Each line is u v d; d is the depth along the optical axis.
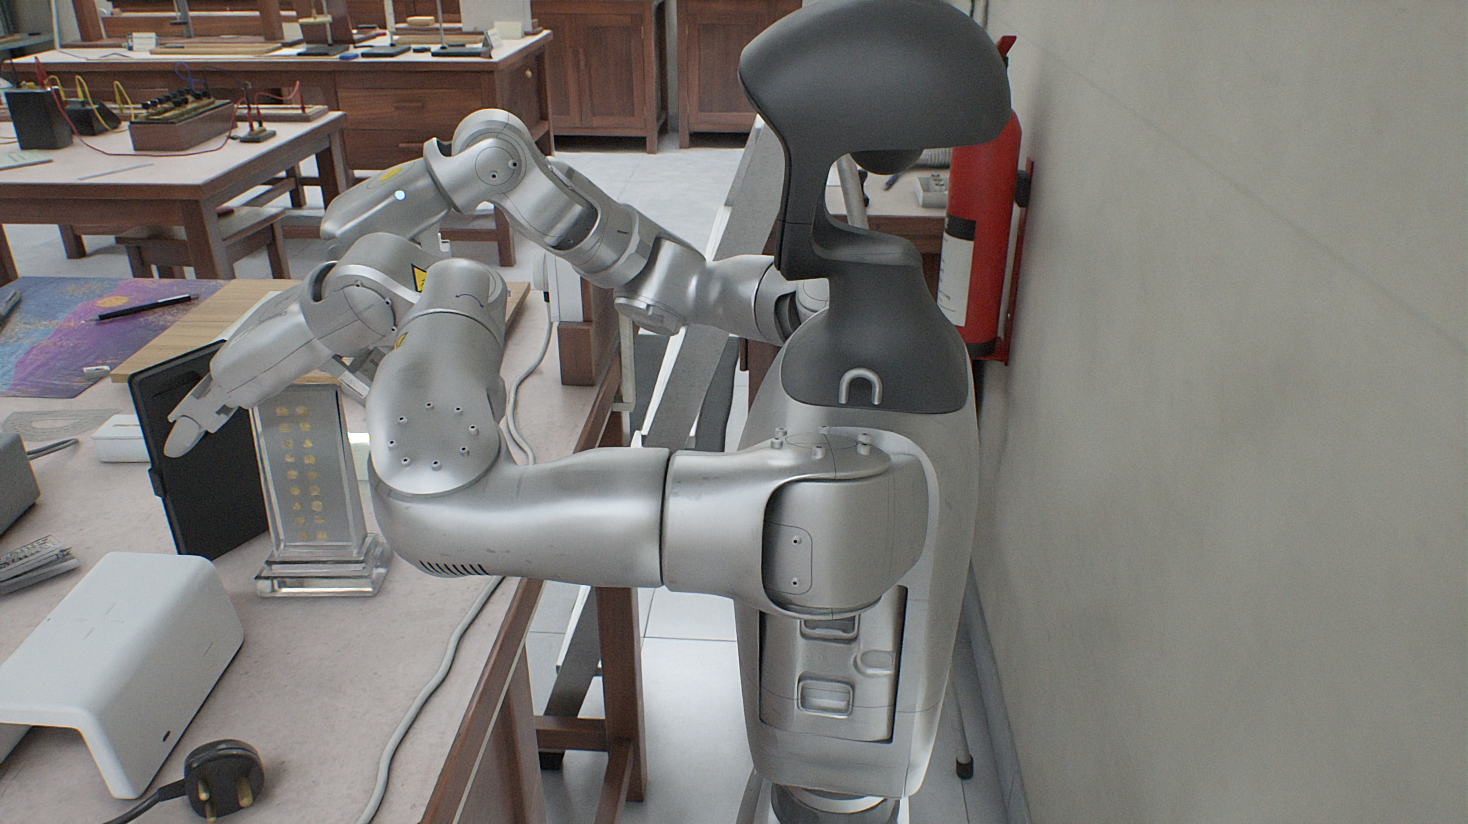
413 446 0.484
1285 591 0.792
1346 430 0.711
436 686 0.703
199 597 0.694
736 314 0.779
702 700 1.949
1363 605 0.681
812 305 0.708
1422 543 0.618
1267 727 0.812
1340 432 0.719
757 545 0.461
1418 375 0.628
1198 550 0.967
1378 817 0.651
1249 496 0.862
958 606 0.576
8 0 6.275
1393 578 0.647
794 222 0.526
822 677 0.598
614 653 1.583
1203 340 0.972
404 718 0.671
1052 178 1.580
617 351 1.216
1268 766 0.807
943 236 1.801
